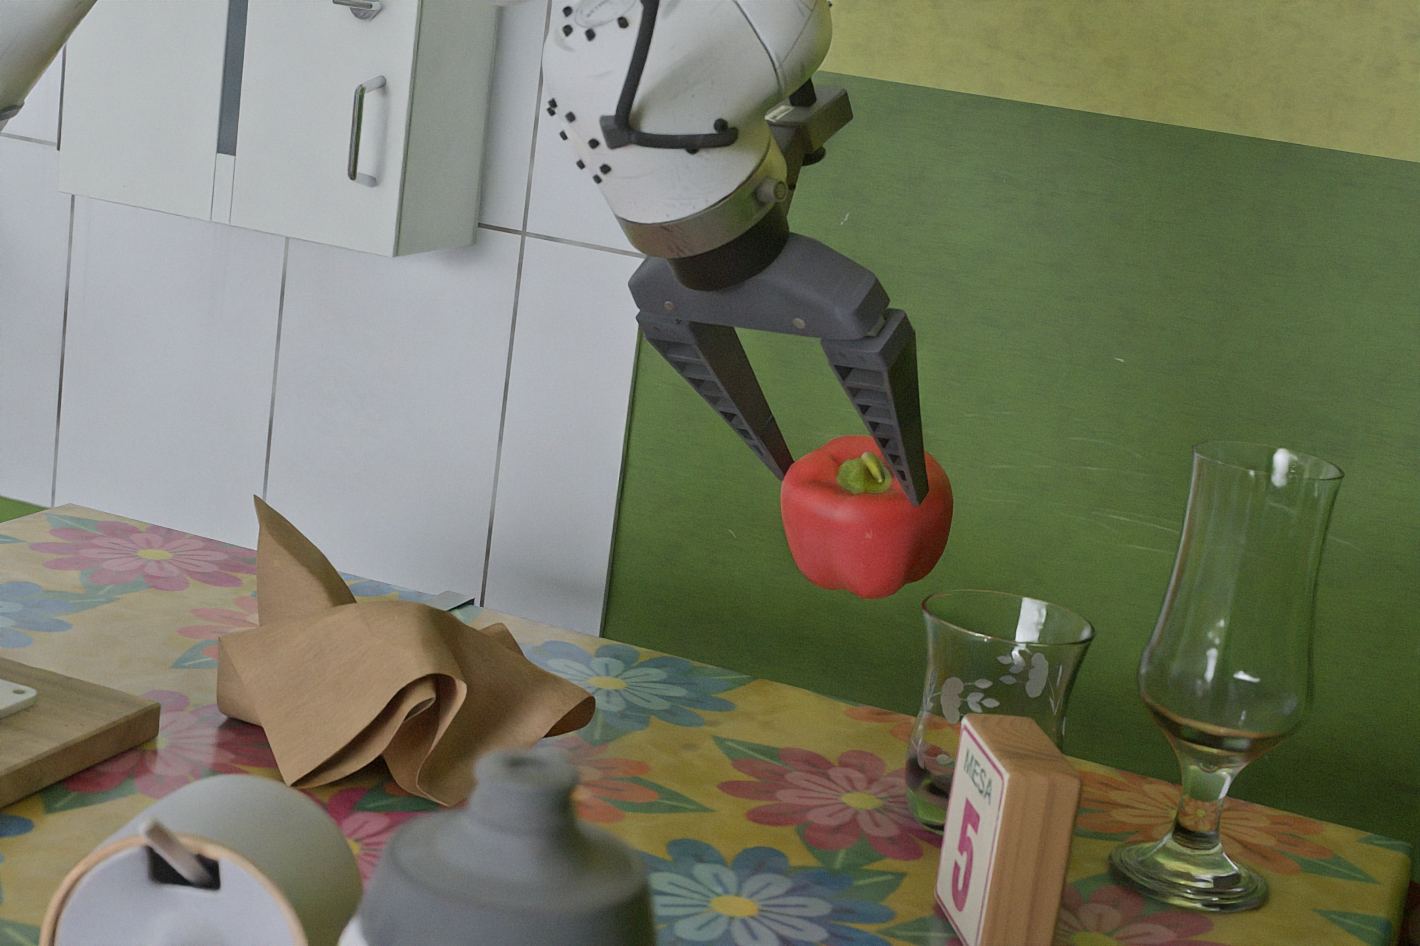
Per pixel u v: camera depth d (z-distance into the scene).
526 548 1.744
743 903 0.949
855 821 1.054
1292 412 1.518
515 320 1.715
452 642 1.061
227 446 1.831
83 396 1.875
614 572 1.727
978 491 1.609
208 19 1.626
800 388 1.646
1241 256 1.514
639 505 1.710
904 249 1.600
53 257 1.863
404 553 1.786
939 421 1.611
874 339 1.012
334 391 1.785
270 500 1.824
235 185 1.641
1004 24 1.548
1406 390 1.488
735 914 0.938
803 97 1.039
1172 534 1.562
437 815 0.529
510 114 1.688
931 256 1.593
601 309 1.687
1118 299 1.549
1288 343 1.512
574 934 0.490
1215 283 1.523
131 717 1.019
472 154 1.682
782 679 1.690
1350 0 1.462
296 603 1.082
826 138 1.042
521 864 0.498
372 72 1.584
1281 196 1.498
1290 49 1.481
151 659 1.143
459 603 1.293
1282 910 1.018
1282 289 1.507
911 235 1.596
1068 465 1.581
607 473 1.708
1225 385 1.532
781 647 1.686
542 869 0.499
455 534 1.765
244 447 1.825
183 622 1.204
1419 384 1.485
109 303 1.850
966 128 1.569
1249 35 1.489
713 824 1.028
